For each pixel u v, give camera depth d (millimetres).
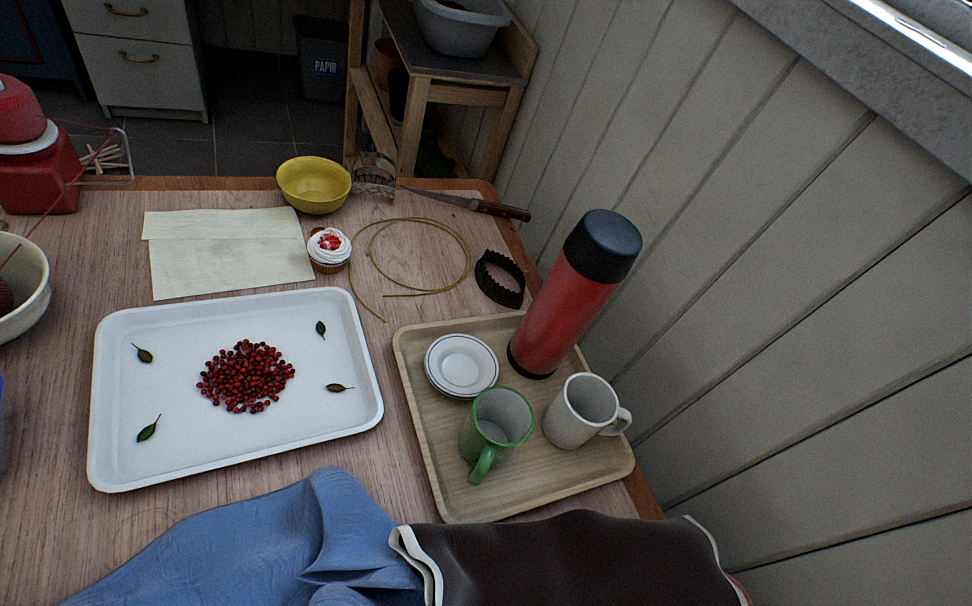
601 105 869
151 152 1761
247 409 585
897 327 495
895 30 456
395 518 559
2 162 611
